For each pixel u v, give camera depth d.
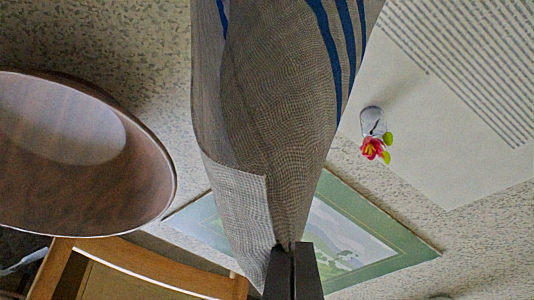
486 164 0.477
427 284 0.676
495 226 0.559
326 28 0.161
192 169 0.500
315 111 0.141
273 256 0.104
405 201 0.530
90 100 0.413
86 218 0.483
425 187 0.509
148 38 0.376
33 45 0.386
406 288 0.689
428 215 0.548
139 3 0.353
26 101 0.417
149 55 0.388
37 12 0.363
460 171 0.486
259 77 0.149
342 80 0.160
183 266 0.950
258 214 0.101
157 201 0.446
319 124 0.141
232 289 0.983
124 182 0.468
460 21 0.356
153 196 0.448
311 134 0.137
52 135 0.449
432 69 0.389
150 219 0.459
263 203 0.097
